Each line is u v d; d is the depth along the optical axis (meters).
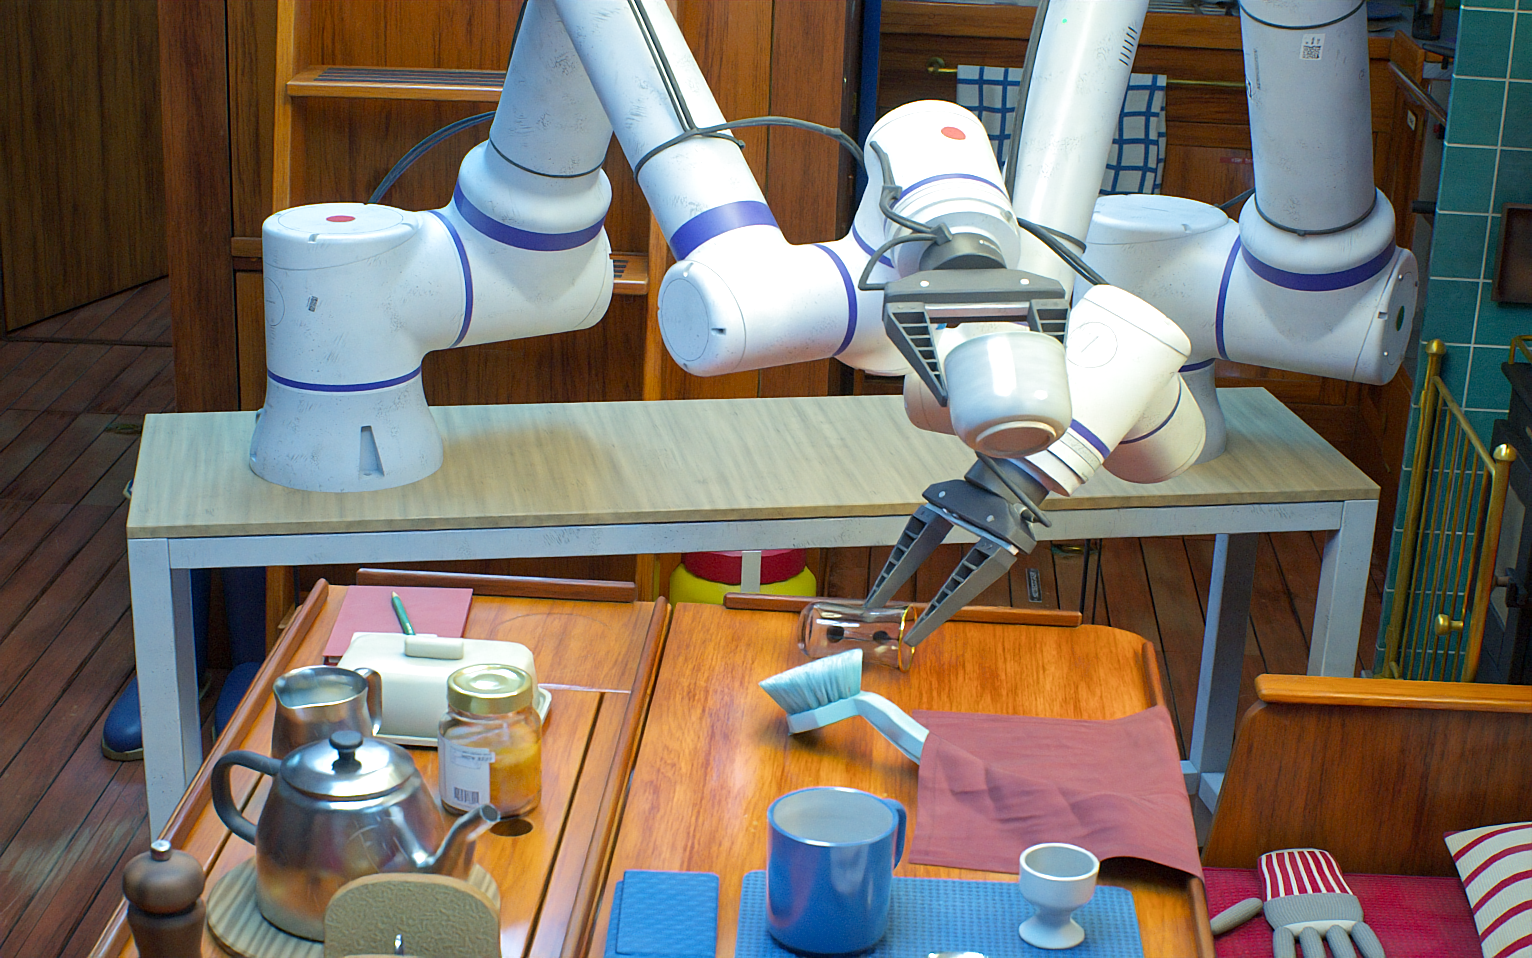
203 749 3.404
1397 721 2.264
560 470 2.629
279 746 1.748
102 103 5.344
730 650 2.058
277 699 1.739
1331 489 2.648
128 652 3.701
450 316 2.559
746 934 1.618
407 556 2.504
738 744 1.892
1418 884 2.288
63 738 3.418
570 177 2.508
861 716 1.947
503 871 1.692
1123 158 4.293
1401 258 2.557
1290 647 3.852
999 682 2.016
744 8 3.237
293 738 1.737
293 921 1.574
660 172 2.009
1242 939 2.183
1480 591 2.263
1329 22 2.275
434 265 2.537
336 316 2.496
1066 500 2.600
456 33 3.273
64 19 5.172
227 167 3.362
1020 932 1.626
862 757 1.878
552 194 2.520
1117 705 1.981
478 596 2.150
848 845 1.551
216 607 3.619
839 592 4.013
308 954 1.561
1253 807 2.307
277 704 1.745
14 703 3.518
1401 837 2.310
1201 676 3.119
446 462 2.642
